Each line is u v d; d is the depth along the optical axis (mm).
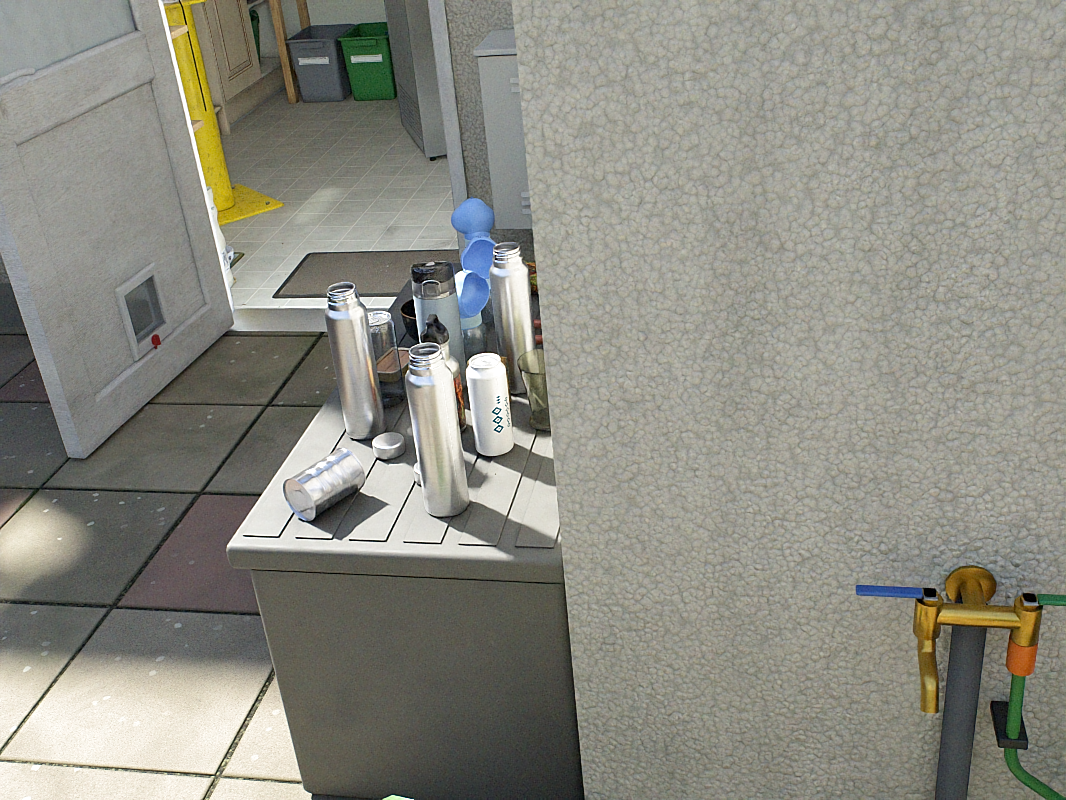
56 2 3070
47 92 3019
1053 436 1351
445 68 3383
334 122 6116
